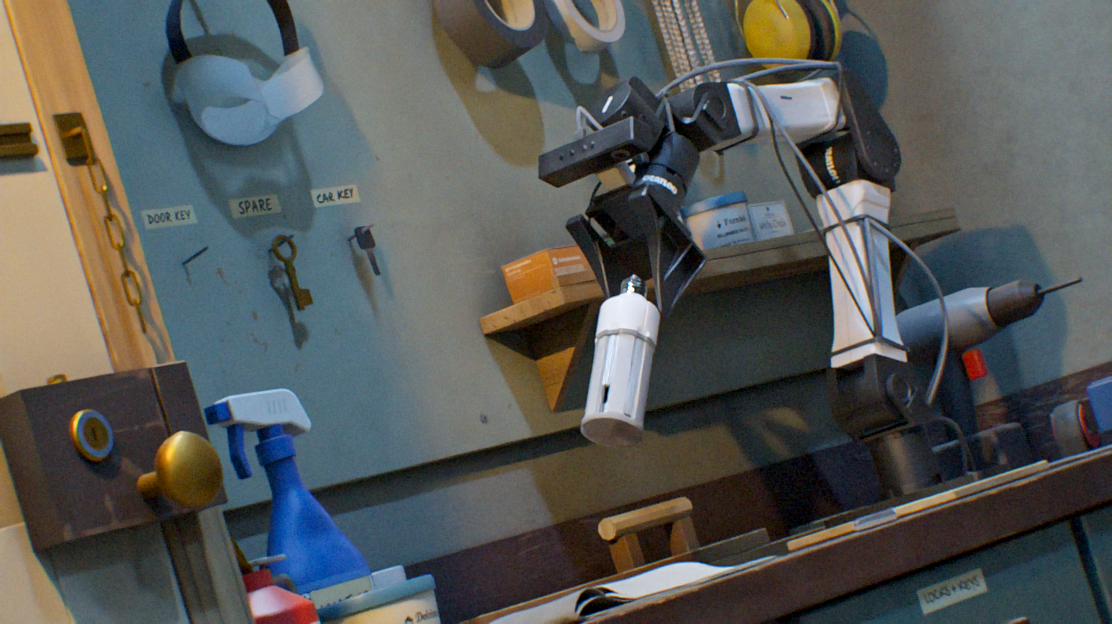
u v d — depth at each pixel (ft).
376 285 10.384
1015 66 12.749
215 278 9.806
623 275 10.384
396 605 8.241
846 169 11.138
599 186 10.506
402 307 10.452
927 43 12.971
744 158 12.295
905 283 13.057
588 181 11.461
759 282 12.118
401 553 10.180
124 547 6.942
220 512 7.207
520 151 11.202
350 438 10.063
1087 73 12.568
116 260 7.191
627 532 10.644
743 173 12.258
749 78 10.879
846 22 13.182
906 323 11.672
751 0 12.678
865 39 13.138
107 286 7.144
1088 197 12.623
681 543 10.863
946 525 9.623
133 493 6.868
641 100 10.428
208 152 9.953
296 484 8.975
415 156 10.740
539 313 10.586
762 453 11.902
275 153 10.195
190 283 9.714
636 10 12.028
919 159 13.050
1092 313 12.667
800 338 12.220
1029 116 12.737
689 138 10.587
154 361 7.188
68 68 7.258
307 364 10.012
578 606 8.495
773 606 8.807
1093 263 12.641
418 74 10.887
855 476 12.304
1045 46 12.663
